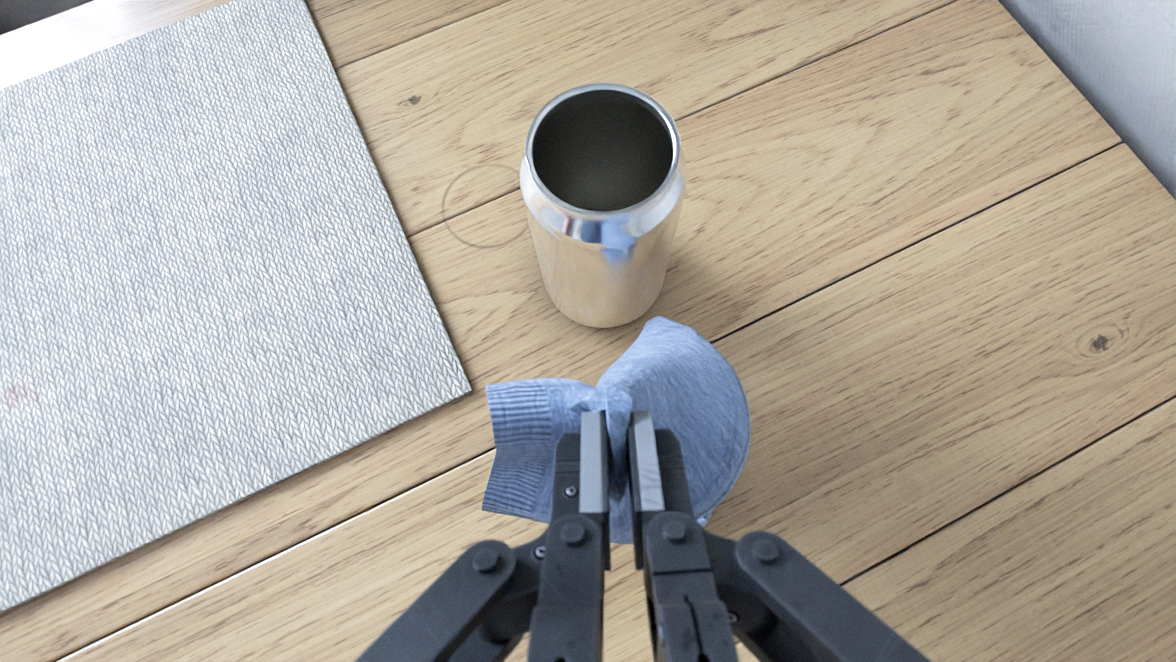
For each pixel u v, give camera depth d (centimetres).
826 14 38.7
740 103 36.7
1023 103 36.4
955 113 36.2
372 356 31.8
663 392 18.3
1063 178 34.7
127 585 28.9
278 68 37.7
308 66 37.7
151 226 34.5
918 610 28.0
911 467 30.0
